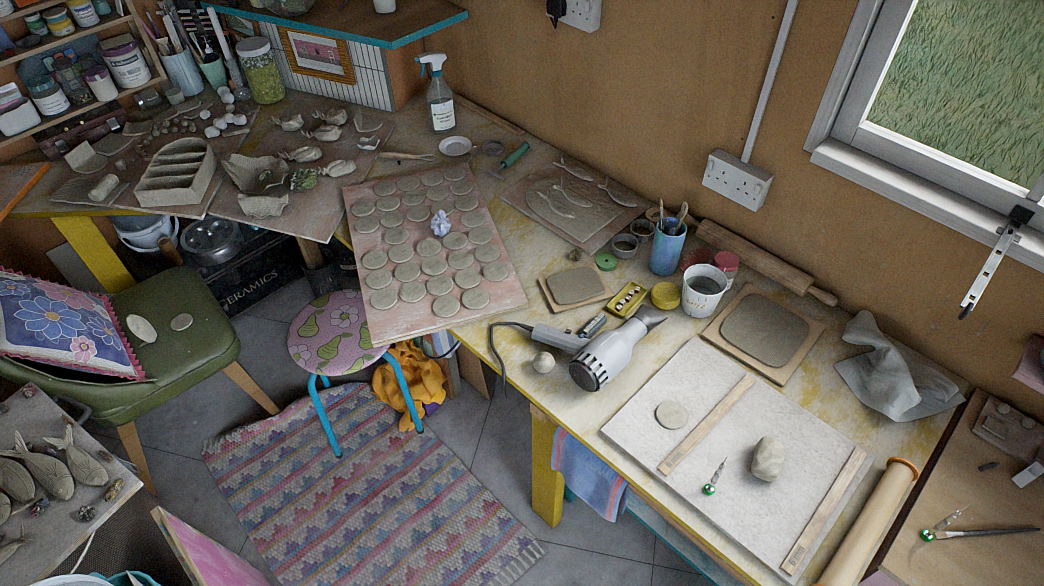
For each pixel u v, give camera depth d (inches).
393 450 76.92
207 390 83.36
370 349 65.55
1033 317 42.06
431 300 54.09
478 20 68.12
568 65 62.01
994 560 38.98
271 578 66.61
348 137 72.08
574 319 53.45
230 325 68.98
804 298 54.81
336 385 82.34
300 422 79.62
